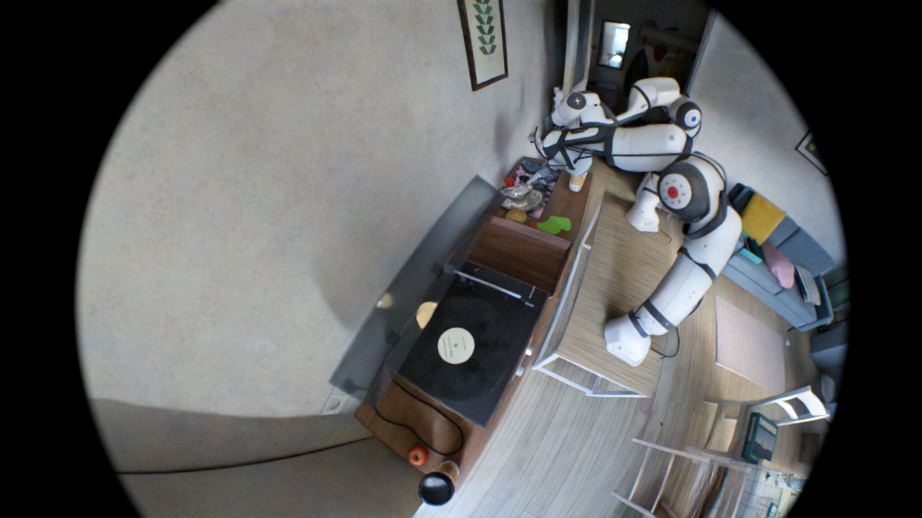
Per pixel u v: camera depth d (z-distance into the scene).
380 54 0.218
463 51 0.346
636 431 1.016
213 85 0.073
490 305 0.572
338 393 0.518
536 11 0.424
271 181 0.209
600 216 0.972
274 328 0.303
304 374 0.399
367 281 0.492
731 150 0.728
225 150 0.132
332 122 0.240
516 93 0.680
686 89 0.670
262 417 0.307
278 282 0.286
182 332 0.149
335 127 0.249
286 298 0.310
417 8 0.186
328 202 0.314
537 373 1.340
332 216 0.335
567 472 1.017
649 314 0.405
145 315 0.095
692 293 0.314
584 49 0.760
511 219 0.784
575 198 0.846
